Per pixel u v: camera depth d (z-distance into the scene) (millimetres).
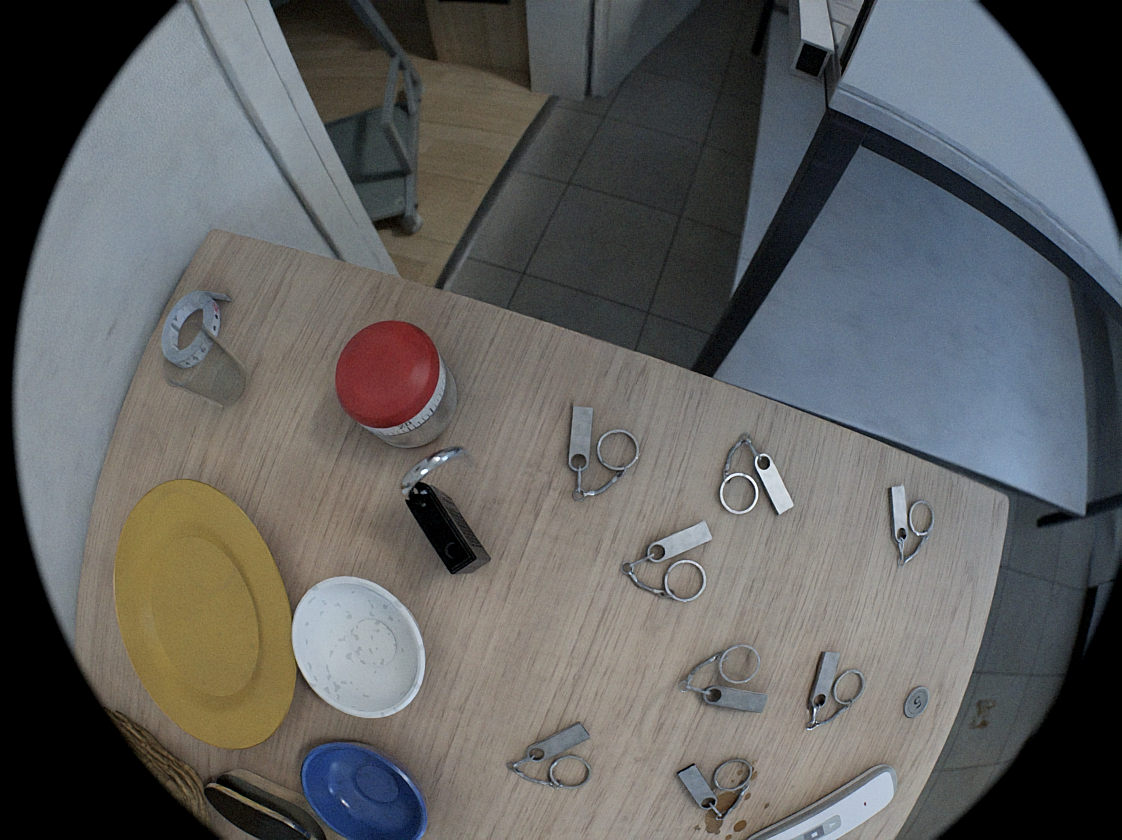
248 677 255
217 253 360
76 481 277
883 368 895
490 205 1260
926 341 916
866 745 249
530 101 1395
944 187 335
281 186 467
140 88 217
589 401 322
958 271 978
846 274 957
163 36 206
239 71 309
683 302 1182
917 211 1028
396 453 311
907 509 300
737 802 239
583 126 1358
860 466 310
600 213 1257
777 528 299
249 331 337
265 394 322
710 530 299
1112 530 879
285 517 296
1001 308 953
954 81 225
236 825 196
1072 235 273
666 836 235
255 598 266
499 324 337
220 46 269
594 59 1244
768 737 257
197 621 265
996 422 863
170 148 289
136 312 324
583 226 1244
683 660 275
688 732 260
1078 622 888
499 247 1224
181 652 255
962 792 760
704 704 266
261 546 271
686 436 316
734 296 670
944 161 302
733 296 679
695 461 311
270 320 339
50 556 236
